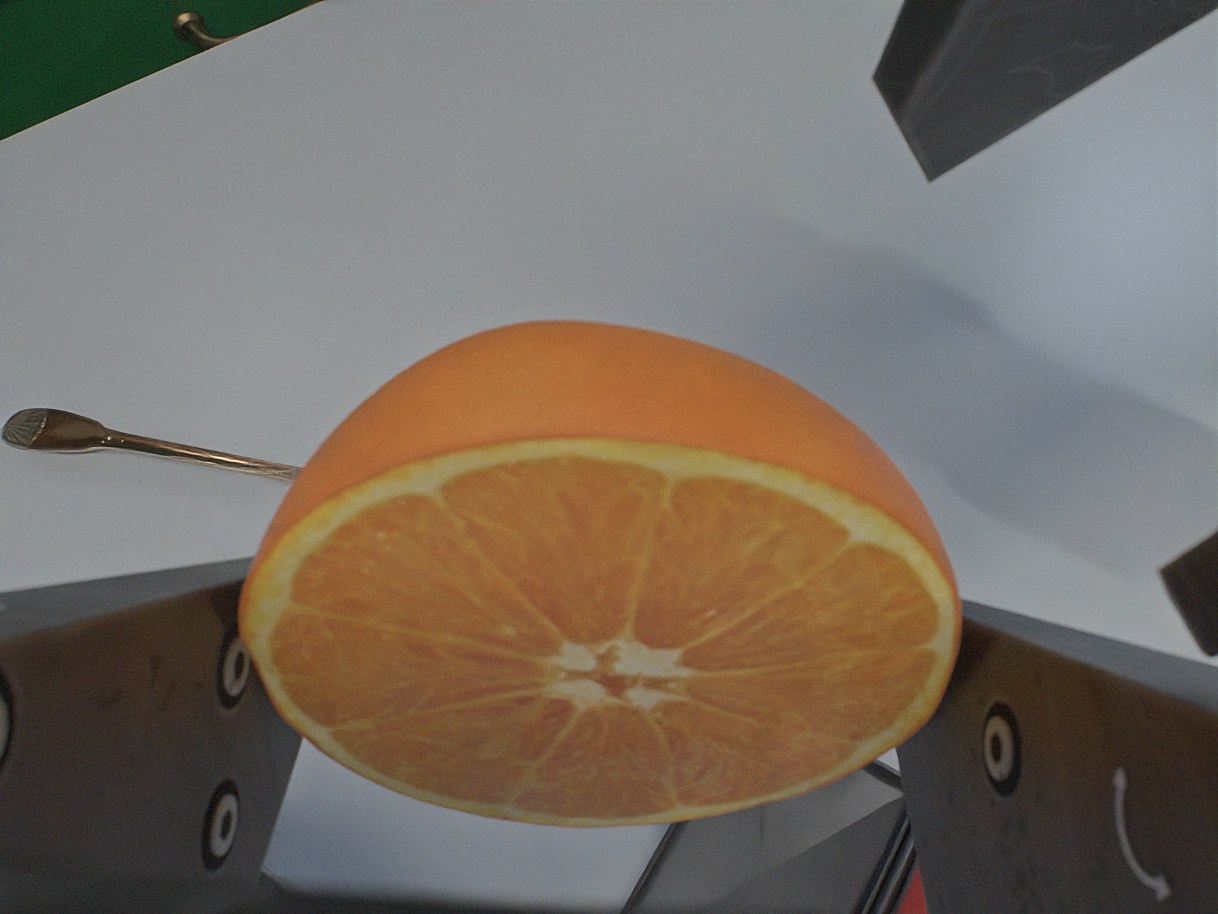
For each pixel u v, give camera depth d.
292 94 0.445
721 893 0.271
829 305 0.370
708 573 0.083
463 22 0.462
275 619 0.088
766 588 0.085
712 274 0.380
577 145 0.418
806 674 0.095
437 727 0.104
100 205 0.419
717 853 0.276
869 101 0.421
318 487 0.077
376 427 0.078
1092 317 0.360
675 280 0.380
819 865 0.273
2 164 0.435
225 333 0.381
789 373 0.356
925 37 0.079
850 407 0.348
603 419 0.072
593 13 0.460
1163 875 0.059
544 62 0.445
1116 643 0.084
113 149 0.435
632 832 0.284
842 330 0.364
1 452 0.360
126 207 0.417
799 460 0.074
